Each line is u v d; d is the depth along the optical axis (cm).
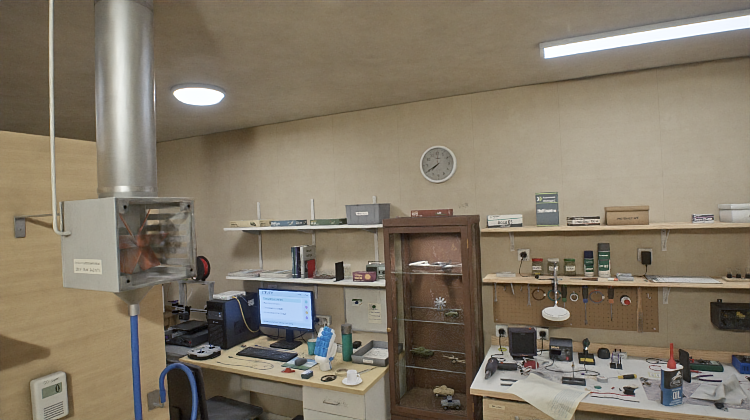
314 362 276.2
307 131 327.3
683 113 223.5
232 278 328.9
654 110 229.4
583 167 245.6
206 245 374.9
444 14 157.5
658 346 230.0
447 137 280.3
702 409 168.5
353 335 312.6
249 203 352.9
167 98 252.5
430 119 285.1
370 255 305.7
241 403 280.7
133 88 89.6
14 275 100.6
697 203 221.4
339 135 315.2
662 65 224.6
